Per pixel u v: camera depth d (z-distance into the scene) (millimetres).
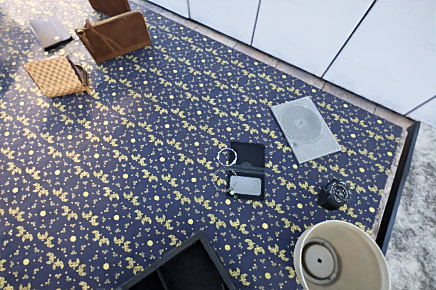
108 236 484
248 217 505
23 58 698
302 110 622
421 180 545
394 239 487
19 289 441
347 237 440
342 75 1659
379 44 1350
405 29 1217
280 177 546
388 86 1529
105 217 501
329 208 469
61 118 608
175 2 1987
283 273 459
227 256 471
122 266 461
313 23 1470
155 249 475
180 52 718
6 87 650
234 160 557
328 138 585
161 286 419
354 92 1720
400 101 1568
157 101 636
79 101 633
